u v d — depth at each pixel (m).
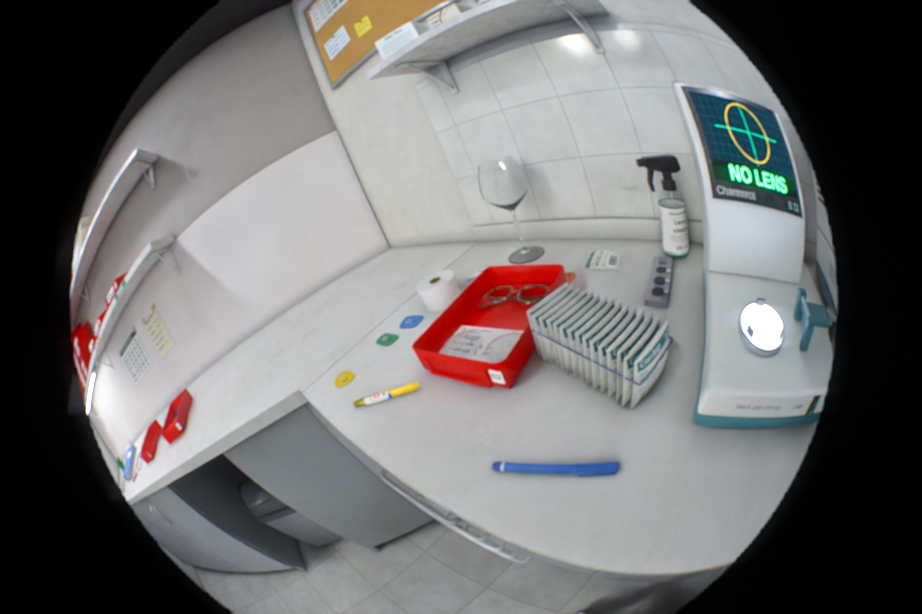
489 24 0.369
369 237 1.193
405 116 0.788
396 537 0.988
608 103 0.445
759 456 0.112
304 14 0.576
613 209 0.599
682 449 0.207
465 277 0.739
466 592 0.662
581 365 0.342
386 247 1.238
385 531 0.864
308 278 1.121
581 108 0.493
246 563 0.590
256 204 0.932
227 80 0.625
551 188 0.672
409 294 0.775
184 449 0.485
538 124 0.582
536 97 0.536
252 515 0.750
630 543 0.151
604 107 0.457
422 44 0.418
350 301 0.895
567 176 0.625
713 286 0.275
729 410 0.168
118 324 0.585
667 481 0.188
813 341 0.079
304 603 0.547
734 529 0.061
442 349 0.515
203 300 0.905
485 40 0.475
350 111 0.893
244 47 0.568
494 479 0.287
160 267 0.741
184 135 0.619
